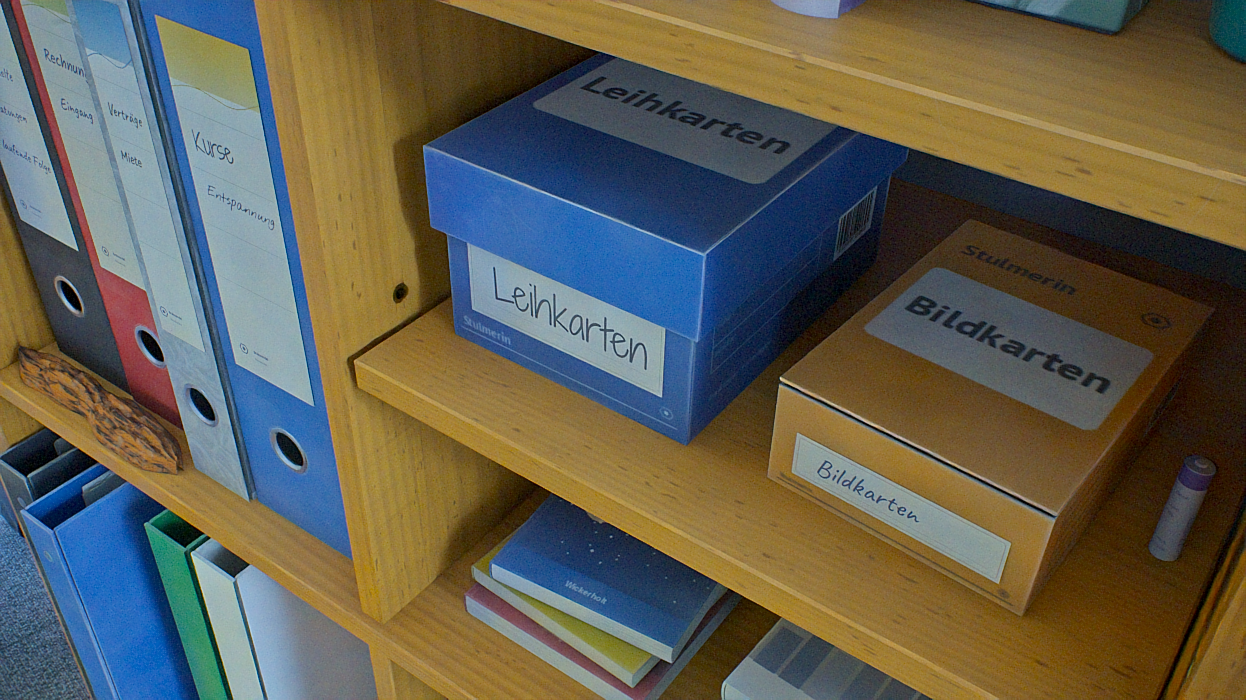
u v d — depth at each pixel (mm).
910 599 406
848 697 520
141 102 539
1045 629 396
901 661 391
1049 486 380
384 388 504
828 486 432
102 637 816
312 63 435
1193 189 251
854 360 432
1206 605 518
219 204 550
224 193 543
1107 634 395
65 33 584
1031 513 377
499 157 460
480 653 604
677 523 433
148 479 703
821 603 404
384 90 471
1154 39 303
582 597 583
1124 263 581
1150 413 442
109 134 572
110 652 828
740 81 307
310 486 639
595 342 469
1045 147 266
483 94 523
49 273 747
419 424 577
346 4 438
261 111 494
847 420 411
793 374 425
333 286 489
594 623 582
